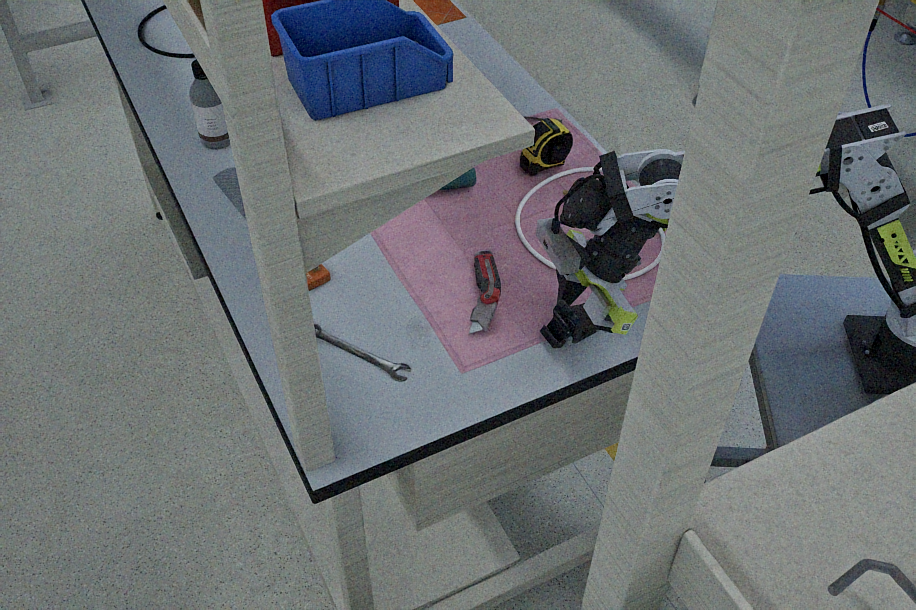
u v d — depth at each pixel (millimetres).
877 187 1118
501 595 1676
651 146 2884
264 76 746
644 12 3447
